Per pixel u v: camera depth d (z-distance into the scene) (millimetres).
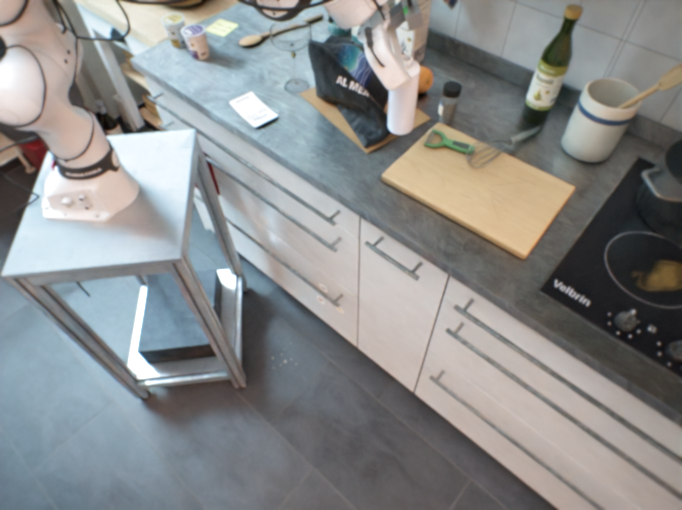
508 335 999
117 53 2389
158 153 1261
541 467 1287
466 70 1345
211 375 1613
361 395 1705
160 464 1577
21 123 846
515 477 1538
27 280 1064
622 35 1057
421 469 1556
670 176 914
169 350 1565
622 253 955
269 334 1853
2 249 2119
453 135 1151
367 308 1415
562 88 1221
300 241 1442
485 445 1457
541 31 1173
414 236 994
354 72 1189
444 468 1557
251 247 1801
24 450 1609
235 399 1703
